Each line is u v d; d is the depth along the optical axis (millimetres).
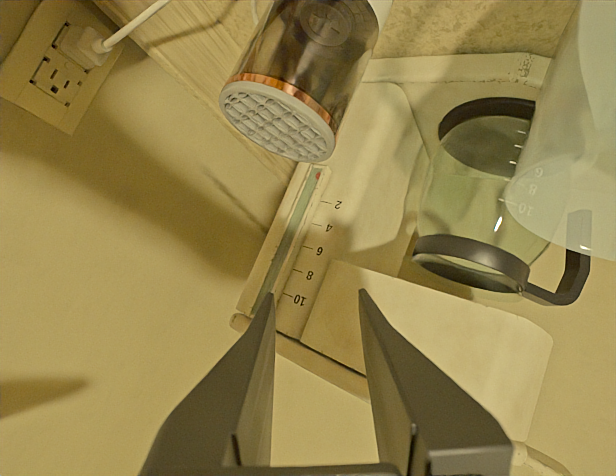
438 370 102
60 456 421
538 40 283
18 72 301
